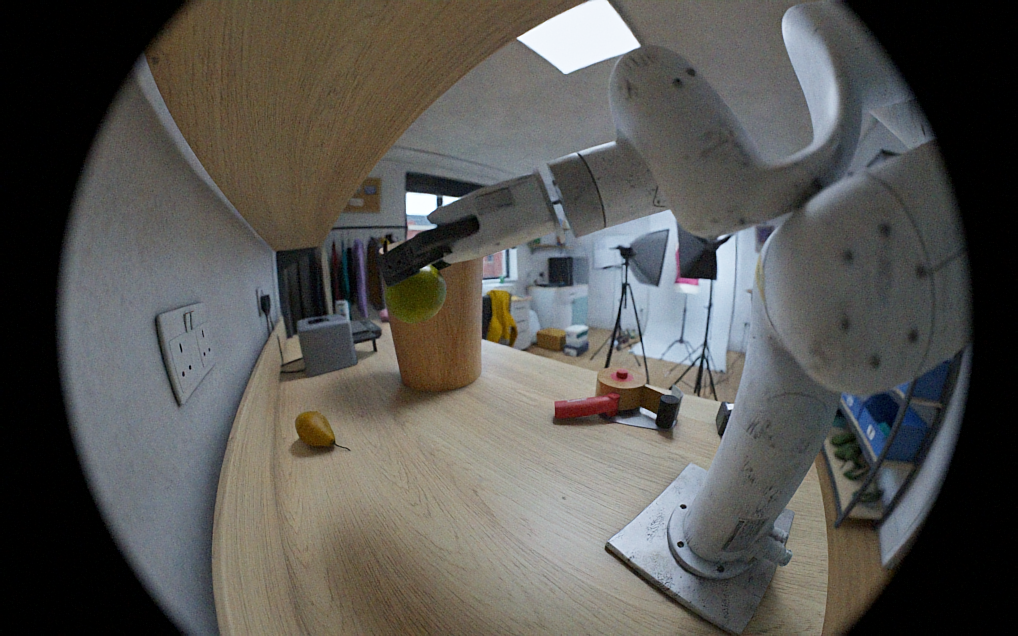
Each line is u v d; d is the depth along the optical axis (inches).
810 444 3.23
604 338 158.16
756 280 5.33
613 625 3.99
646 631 3.38
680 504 8.19
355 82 4.82
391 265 8.63
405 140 85.24
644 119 4.40
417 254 7.40
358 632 3.05
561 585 6.06
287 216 17.04
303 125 5.99
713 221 4.21
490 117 75.40
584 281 181.82
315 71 3.60
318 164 9.74
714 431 13.65
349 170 11.69
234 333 11.79
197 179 4.77
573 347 128.86
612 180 6.78
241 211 11.63
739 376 87.82
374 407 18.85
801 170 2.22
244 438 7.11
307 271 77.31
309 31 2.08
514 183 7.06
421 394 21.60
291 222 19.39
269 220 16.37
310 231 25.85
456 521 9.29
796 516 4.86
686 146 3.82
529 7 2.98
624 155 6.55
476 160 116.81
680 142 3.89
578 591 5.70
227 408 7.90
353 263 85.83
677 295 138.07
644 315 158.32
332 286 85.66
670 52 3.32
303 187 12.06
